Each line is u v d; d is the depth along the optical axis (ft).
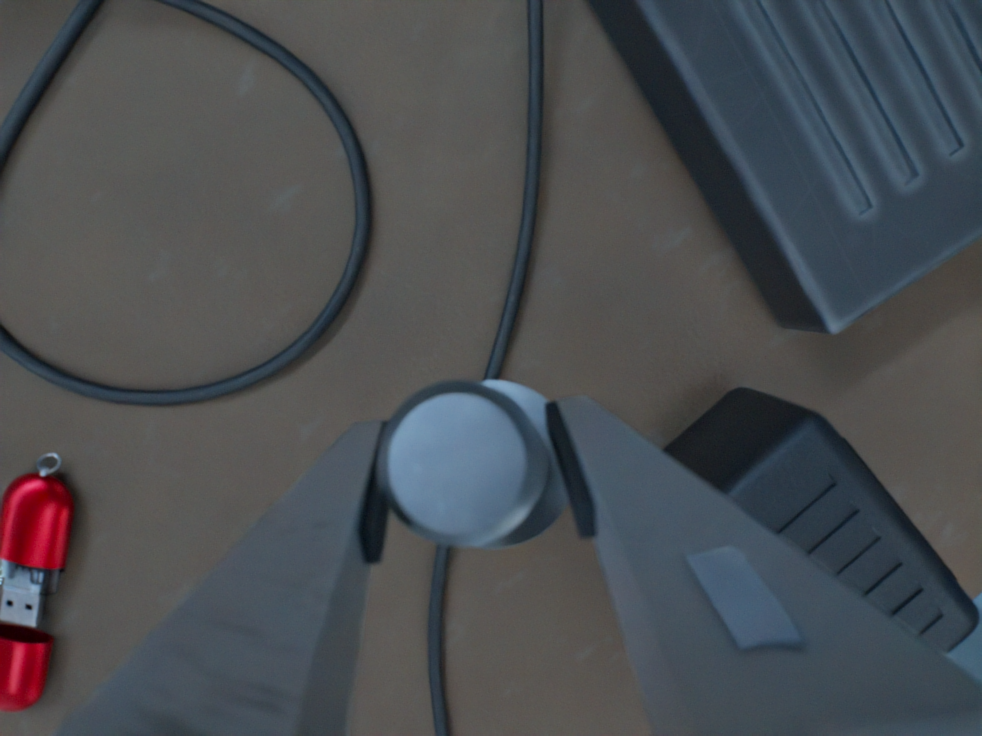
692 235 0.599
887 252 0.511
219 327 0.587
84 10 0.537
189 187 0.571
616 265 0.599
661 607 0.194
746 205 0.517
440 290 0.594
